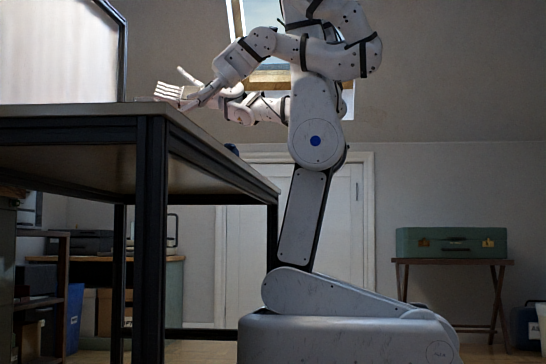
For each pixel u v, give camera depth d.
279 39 1.827
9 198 2.263
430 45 3.620
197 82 2.324
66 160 1.708
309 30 1.923
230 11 3.650
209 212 4.196
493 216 4.028
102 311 3.682
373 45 1.764
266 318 1.734
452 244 3.621
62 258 2.863
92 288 3.715
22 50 2.109
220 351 3.593
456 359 1.595
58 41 2.370
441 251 3.622
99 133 1.116
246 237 4.170
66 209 4.275
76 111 1.113
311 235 1.875
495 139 4.055
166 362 3.244
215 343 3.884
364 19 1.767
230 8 3.650
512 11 3.445
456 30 3.545
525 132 4.001
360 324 1.645
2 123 1.139
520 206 4.018
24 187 2.038
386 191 4.102
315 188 1.885
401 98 3.884
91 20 2.676
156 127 1.104
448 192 4.066
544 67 3.671
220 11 3.558
